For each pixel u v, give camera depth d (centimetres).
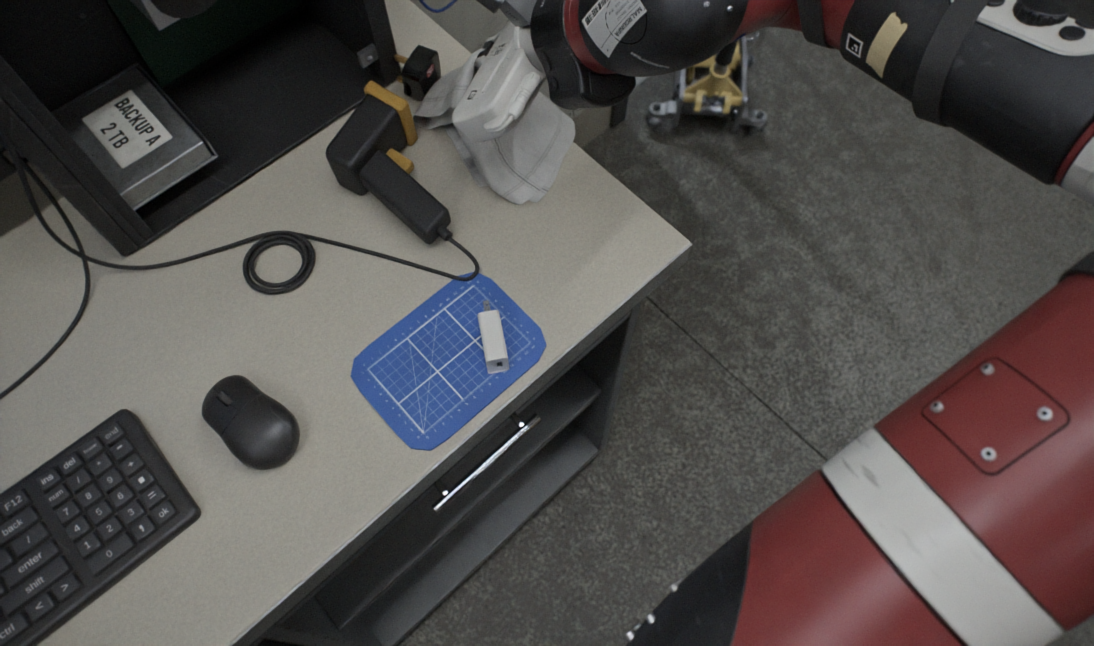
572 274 83.8
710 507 166.1
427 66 90.5
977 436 31.6
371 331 81.0
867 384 178.1
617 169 205.6
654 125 209.1
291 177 89.8
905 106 213.7
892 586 31.3
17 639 67.1
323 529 72.1
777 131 210.4
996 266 191.3
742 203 200.3
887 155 206.5
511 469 125.3
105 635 68.3
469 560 150.2
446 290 82.7
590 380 132.0
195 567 70.7
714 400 176.6
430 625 156.3
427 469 74.5
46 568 68.8
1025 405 31.2
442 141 92.0
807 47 223.7
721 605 34.7
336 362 79.5
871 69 59.3
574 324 81.1
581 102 65.9
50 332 81.4
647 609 157.2
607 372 123.4
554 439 160.6
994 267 191.2
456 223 86.9
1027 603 30.3
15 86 63.8
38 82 82.4
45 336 81.2
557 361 79.6
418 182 89.4
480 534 152.3
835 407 175.7
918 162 205.4
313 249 84.4
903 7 55.3
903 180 202.9
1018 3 51.5
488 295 82.4
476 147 85.8
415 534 121.0
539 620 156.5
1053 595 30.2
